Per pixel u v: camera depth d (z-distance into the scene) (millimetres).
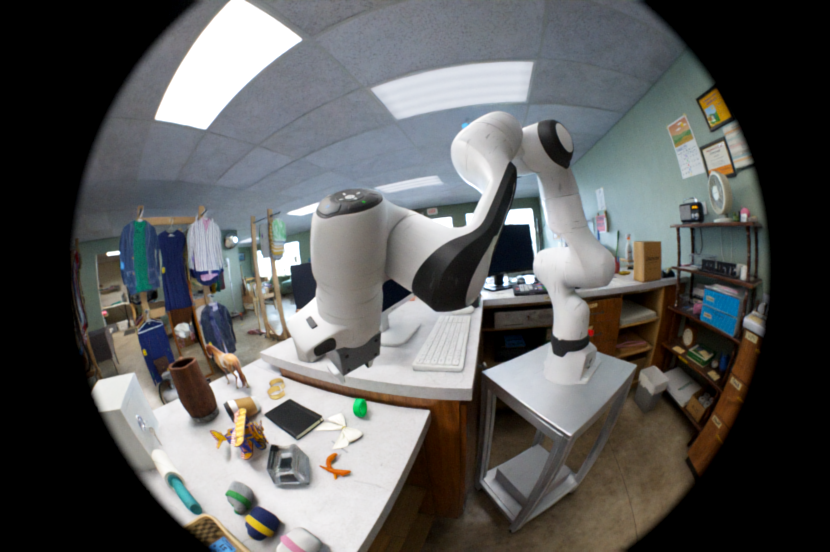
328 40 658
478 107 1552
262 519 99
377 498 224
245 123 1134
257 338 3217
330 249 202
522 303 1240
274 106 1094
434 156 2710
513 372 632
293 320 257
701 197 507
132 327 2520
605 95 968
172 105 451
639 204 1364
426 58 946
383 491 241
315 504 188
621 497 272
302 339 236
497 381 601
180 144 869
